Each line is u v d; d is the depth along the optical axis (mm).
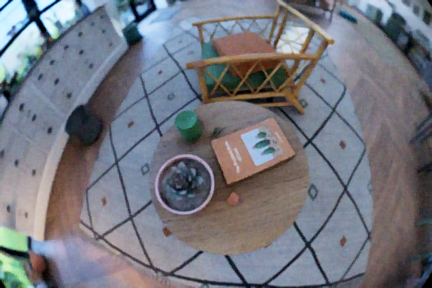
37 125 835
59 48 881
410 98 875
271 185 404
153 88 1314
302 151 434
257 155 432
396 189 570
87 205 866
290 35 1534
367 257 439
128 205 847
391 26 1544
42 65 744
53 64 879
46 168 947
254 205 386
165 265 657
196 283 595
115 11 1651
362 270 403
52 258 607
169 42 1743
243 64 736
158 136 1055
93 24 1184
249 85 806
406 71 1126
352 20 1996
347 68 1184
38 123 846
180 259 672
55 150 1071
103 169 993
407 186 529
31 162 766
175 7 2838
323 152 837
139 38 1995
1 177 354
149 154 998
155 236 744
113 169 981
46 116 939
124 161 1000
